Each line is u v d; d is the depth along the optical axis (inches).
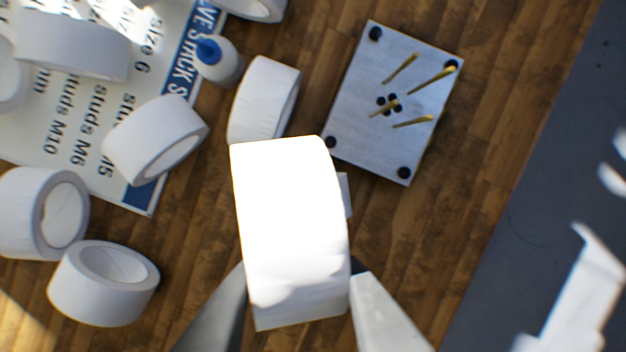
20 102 18.74
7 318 20.61
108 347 20.76
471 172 19.78
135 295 17.06
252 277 6.95
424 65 17.53
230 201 19.96
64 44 15.16
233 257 20.25
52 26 14.98
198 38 19.06
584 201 54.02
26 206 15.87
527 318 55.73
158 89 19.31
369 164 17.98
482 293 55.38
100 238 20.17
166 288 20.43
